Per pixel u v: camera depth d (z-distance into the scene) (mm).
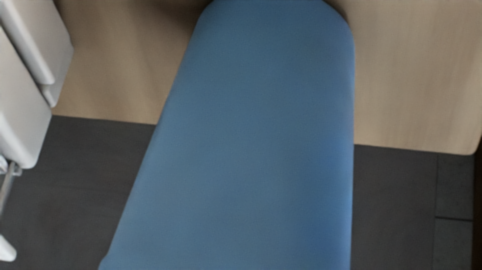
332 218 183
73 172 1060
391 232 973
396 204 992
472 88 251
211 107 197
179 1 238
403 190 1001
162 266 172
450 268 933
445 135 279
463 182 991
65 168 1064
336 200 188
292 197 180
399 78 254
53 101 256
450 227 961
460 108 262
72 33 262
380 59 247
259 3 215
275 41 206
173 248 175
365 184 1011
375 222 982
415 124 276
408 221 978
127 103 297
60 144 1085
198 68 208
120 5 244
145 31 255
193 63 211
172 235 177
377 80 257
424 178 1007
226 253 172
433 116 270
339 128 200
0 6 213
